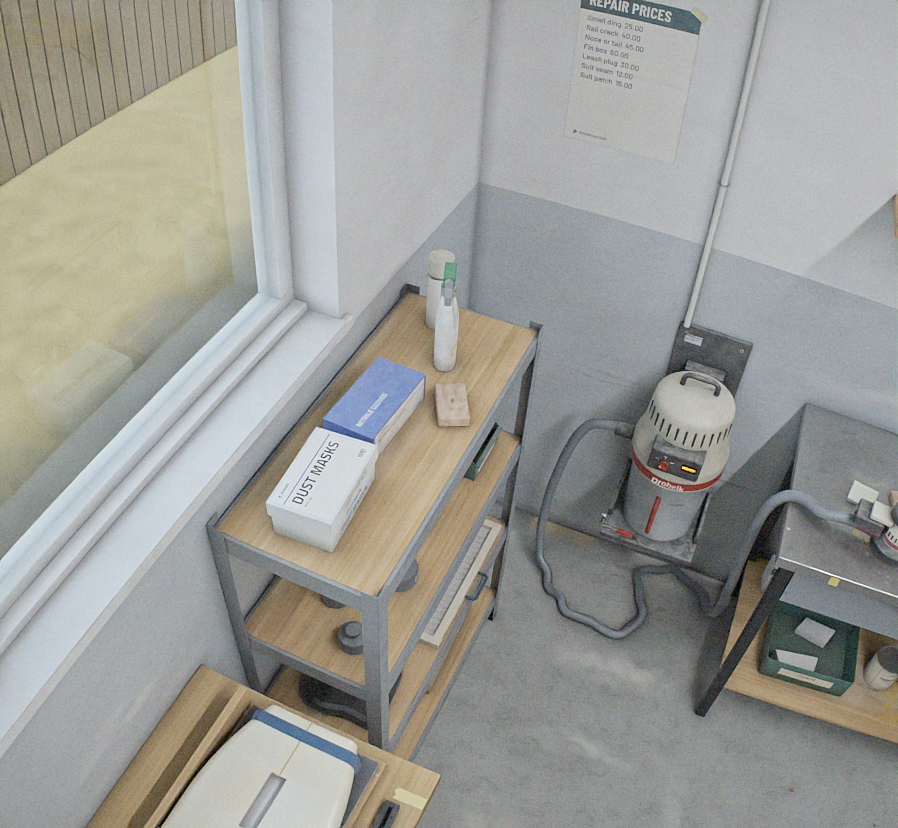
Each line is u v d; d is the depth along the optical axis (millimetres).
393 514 1639
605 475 2949
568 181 2300
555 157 2268
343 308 1853
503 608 2923
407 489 1686
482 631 2853
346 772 1493
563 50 2056
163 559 1466
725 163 2055
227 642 1826
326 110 1518
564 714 2632
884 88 1755
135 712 1519
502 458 2252
